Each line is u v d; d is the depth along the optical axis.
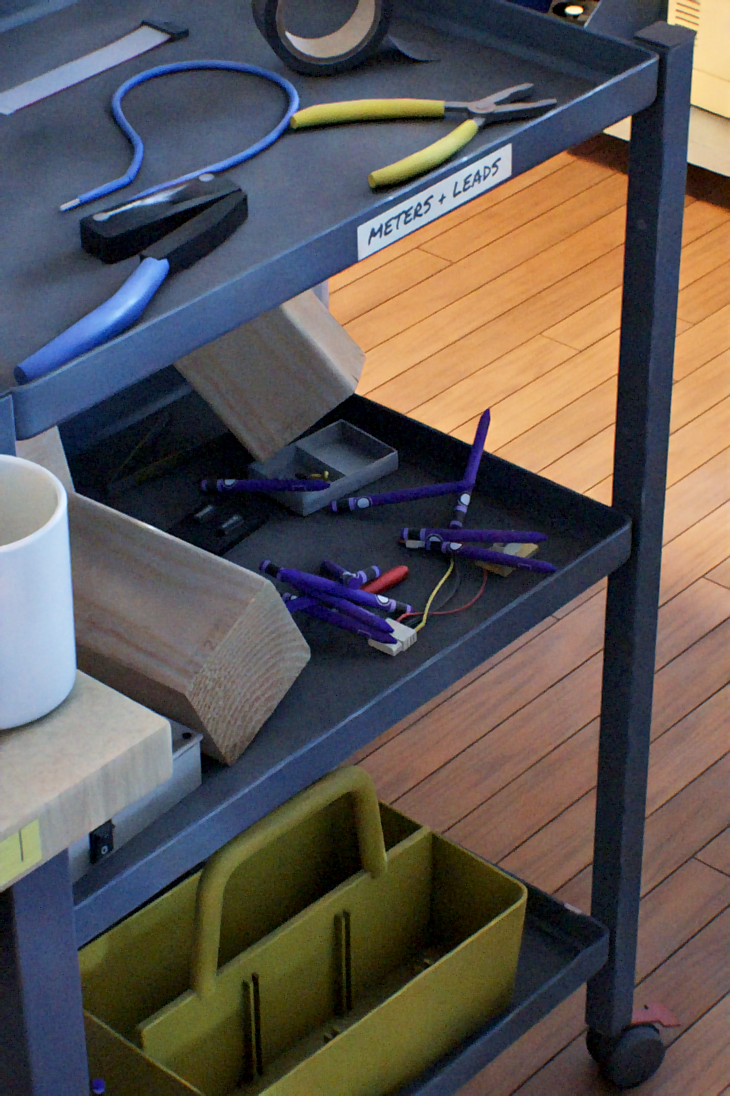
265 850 2.005
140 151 1.582
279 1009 1.923
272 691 1.655
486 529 1.860
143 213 1.489
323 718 1.687
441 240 3.285
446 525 1.865
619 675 1.900
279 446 1.884
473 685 2.550
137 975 1.944
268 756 1.657
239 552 1.839
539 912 2.066
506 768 2.447
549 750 2.468
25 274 1.470
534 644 2.603
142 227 1.480
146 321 1.369
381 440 1.953
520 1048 2.156
